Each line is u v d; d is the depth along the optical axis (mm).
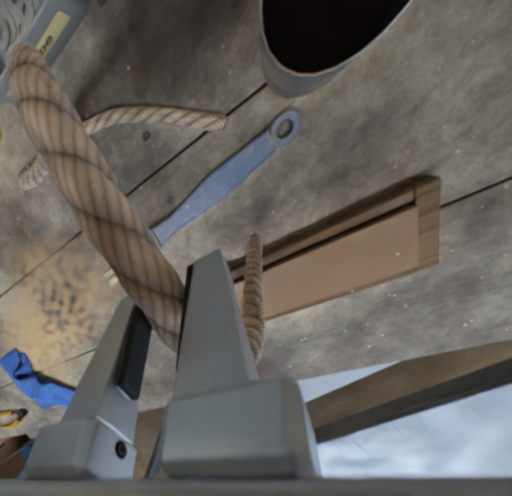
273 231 282
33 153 317
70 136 52
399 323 293
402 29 187
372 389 1154
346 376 928
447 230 238
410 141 215
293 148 241
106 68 251
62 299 432
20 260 415
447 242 243
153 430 1849
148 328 69
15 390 647
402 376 1081
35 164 189
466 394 427
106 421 53
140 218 54
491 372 421
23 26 248
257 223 283
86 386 59
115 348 61
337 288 266
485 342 277
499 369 416
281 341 350
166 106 253
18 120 302
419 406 470
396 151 221
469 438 461
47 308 455
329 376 949
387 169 229
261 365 381
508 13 171
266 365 378
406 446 512
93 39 243
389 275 246
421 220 226
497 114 195
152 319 65
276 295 290
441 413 452
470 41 181
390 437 512
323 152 236
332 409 1278
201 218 298
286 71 153
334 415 1294
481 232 232
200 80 235
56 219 356
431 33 184
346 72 206
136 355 62
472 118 199
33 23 204
